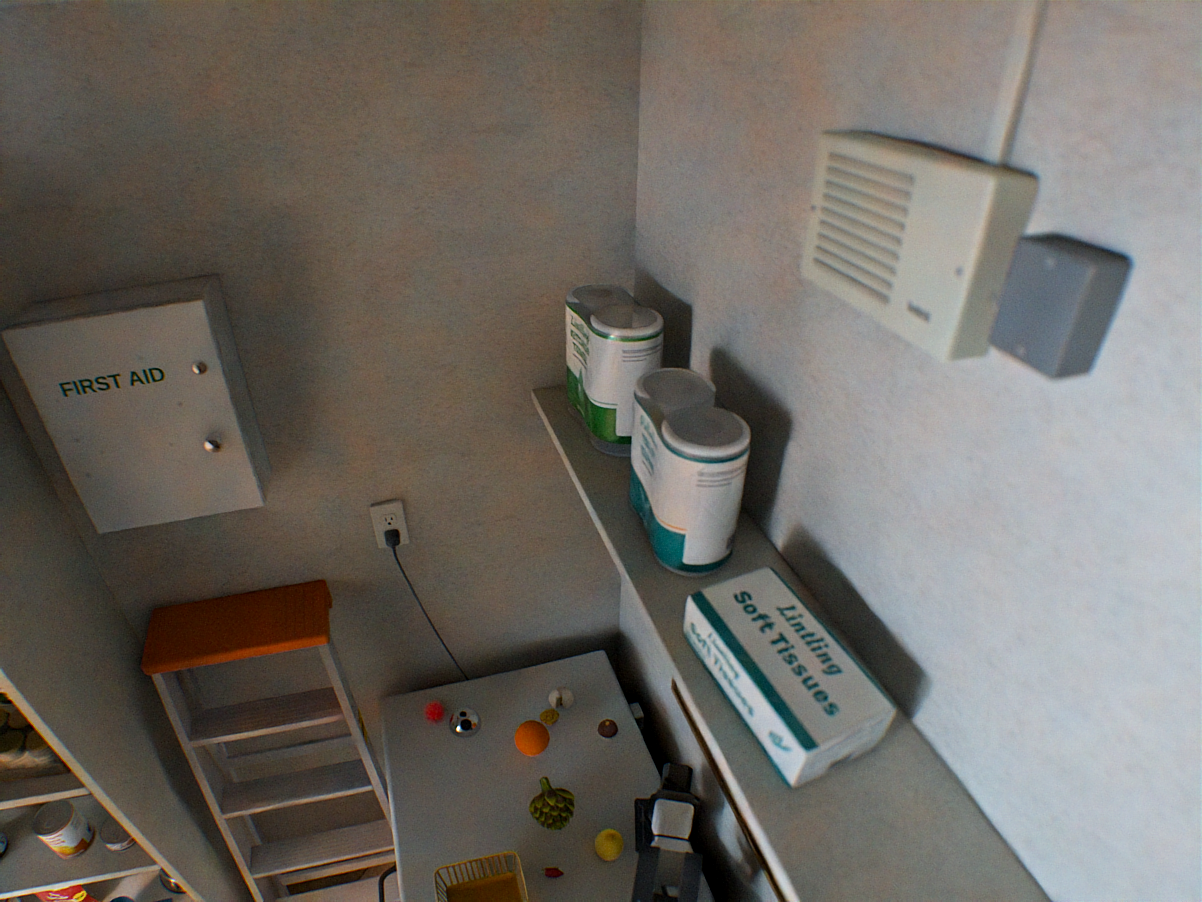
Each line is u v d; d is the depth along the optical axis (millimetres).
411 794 1357
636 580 858
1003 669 533
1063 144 404
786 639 679
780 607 718
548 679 1638
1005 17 422
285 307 1094
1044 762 496
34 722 935
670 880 857
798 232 736
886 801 587
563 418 1204
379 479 1335
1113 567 421
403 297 1154
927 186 474
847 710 600
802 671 643
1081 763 460
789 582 851
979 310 473
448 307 1190
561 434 1158
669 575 866
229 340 1046
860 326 663
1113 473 413
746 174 817
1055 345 399
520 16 961
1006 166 451
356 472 1310
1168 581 382
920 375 590
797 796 597
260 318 1089
